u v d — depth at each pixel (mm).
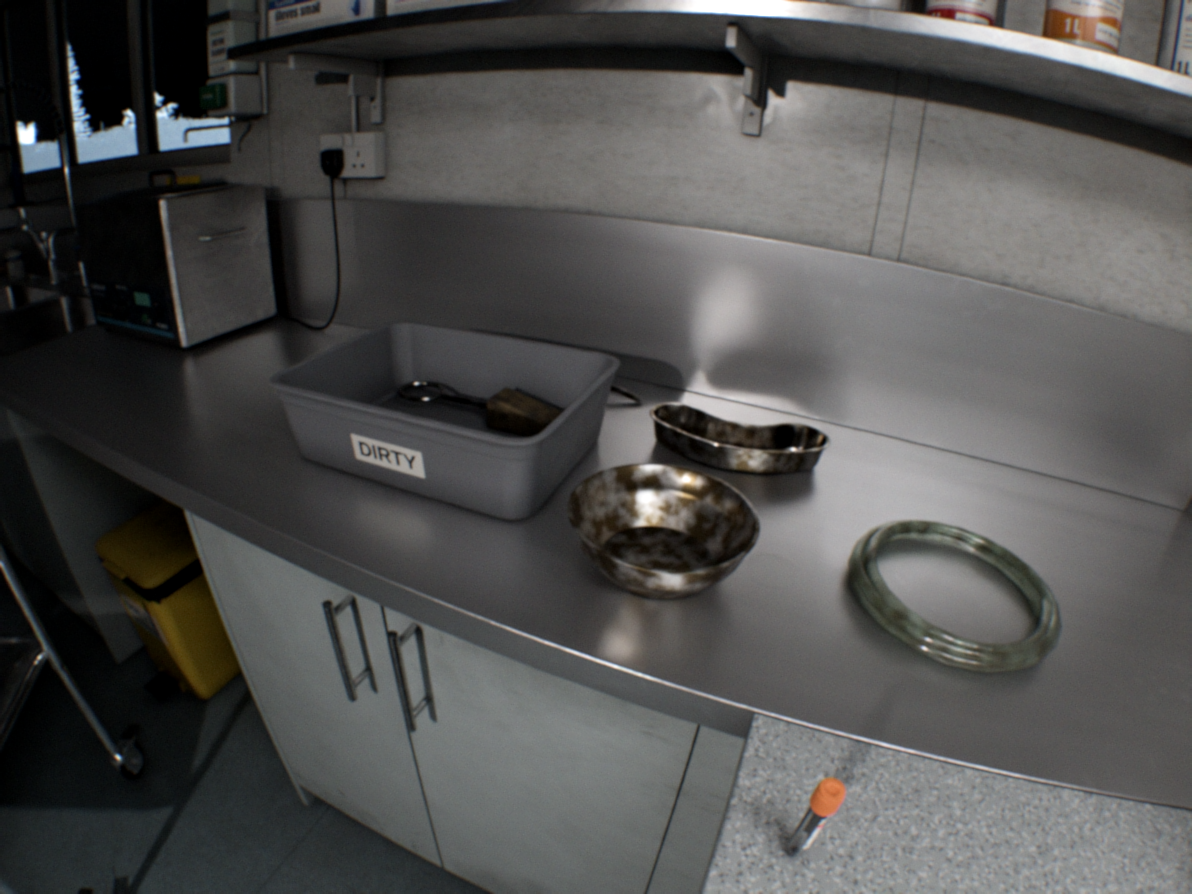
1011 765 383
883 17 490
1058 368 754
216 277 1085
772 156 819
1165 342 668
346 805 1031
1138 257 655
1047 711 427
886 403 888
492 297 1087
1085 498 761
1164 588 569
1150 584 577
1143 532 680
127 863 934
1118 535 673
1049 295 733
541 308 1058
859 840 341
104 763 1127
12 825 920
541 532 643
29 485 1149
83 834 959
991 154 693
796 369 926
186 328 1049
